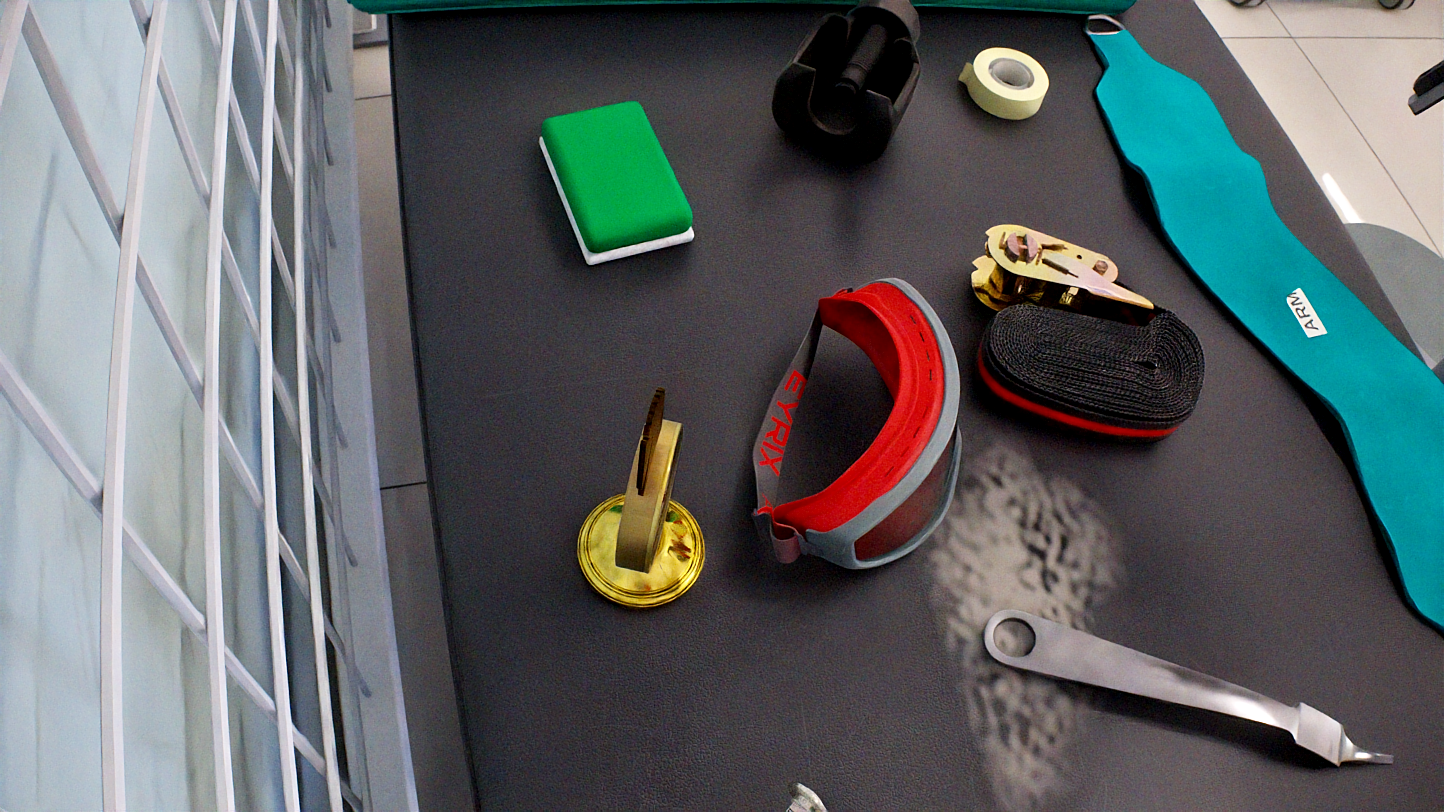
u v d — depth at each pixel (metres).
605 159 0.679
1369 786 0.533
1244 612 0.584
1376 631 0.584
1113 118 0.781
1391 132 1.703
